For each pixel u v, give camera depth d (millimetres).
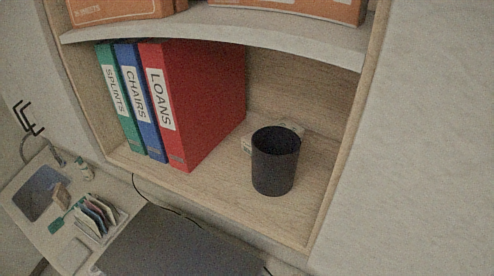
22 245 1743
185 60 341
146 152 536
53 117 499
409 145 181
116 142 554
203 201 474
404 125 171
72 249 1103
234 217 460
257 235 1040
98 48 334
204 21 209
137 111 427
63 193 1223
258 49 474
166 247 916
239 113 567
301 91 510
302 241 425
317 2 201
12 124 1261
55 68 335
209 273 863
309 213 454
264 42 196
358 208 267
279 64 482
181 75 353
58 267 1078
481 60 96
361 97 190
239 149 542
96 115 467
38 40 286
